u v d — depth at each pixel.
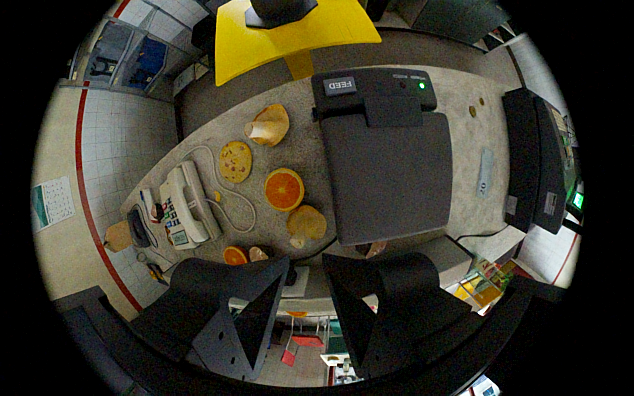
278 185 0.240
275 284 0.072
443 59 0.626
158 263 0.523
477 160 0.186
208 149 0.274
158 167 0.325
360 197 0.127
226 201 0.308
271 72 0.989
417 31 0.558
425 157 0.106
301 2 0.146
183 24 0.360
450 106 0.172
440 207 0.115
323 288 0.239
